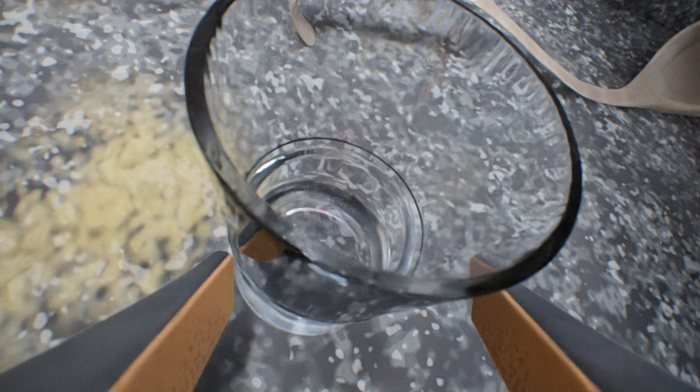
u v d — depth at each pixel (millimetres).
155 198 161
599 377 60
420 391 156
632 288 213
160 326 69
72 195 152
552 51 304
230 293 107
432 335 168
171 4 213
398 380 155
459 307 178
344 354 154
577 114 274
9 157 152
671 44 294
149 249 151
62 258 141
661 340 202
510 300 89
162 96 185
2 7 182
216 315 95
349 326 160
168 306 75
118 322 68
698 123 319
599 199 239
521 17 314
